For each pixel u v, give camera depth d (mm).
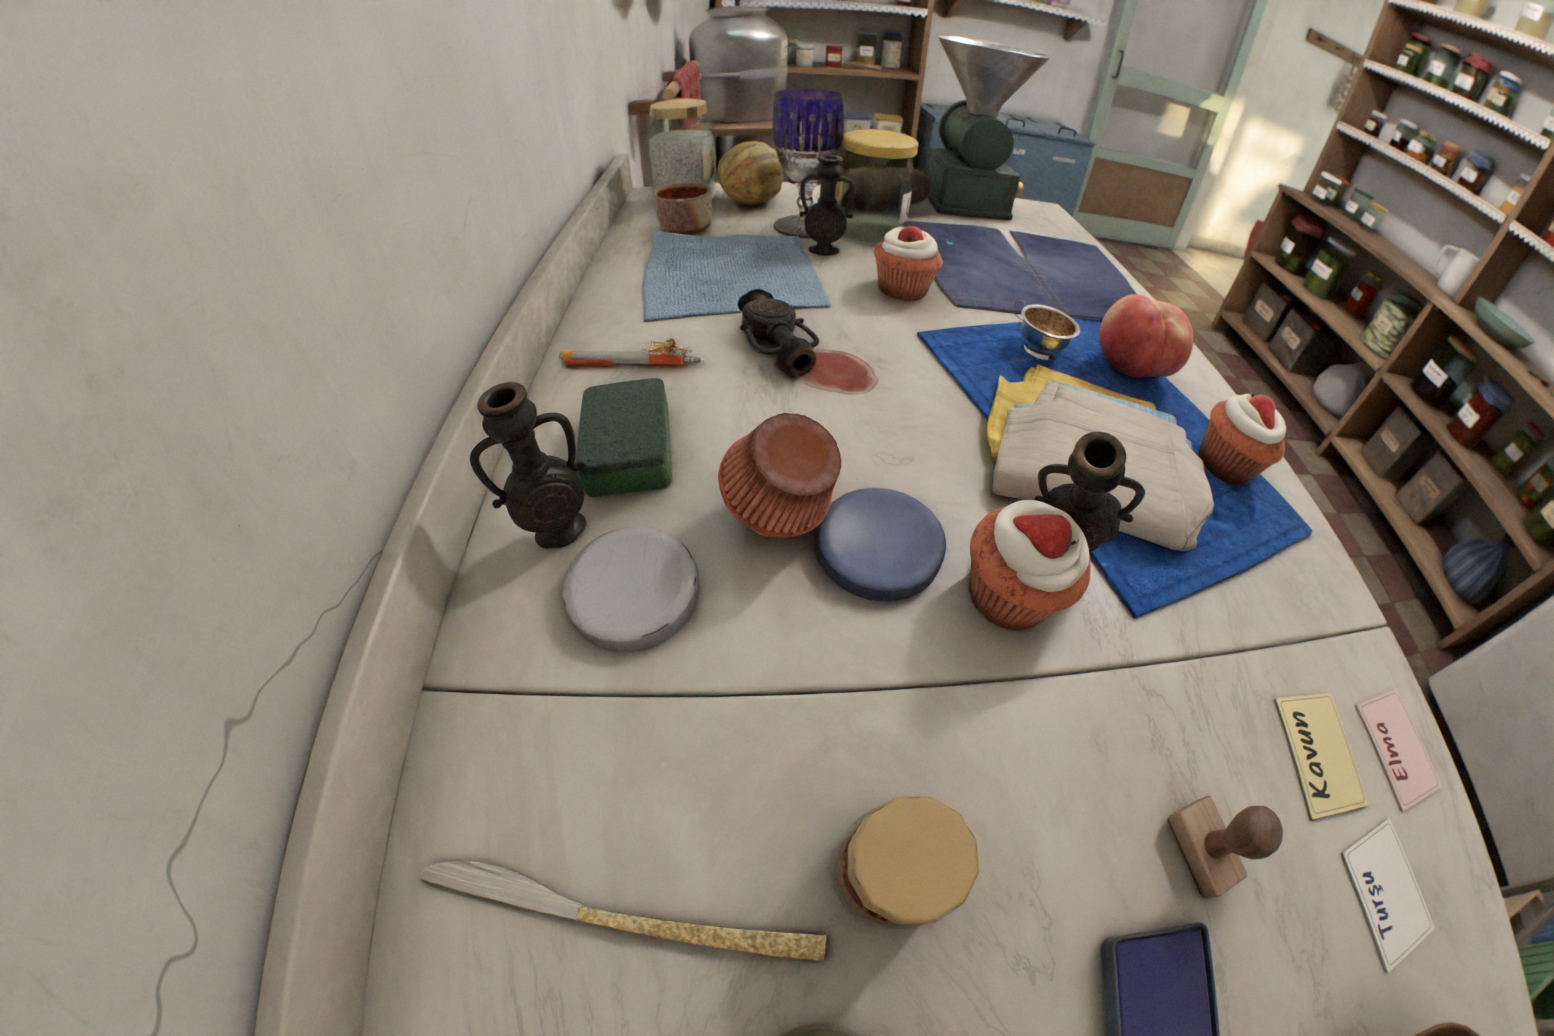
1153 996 194
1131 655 324
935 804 210
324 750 211
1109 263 689
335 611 246
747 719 297
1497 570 1088
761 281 585
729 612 338
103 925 87
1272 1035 178
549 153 508
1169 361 457
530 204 479
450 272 352
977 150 685
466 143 343
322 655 233
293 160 184
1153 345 448
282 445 208
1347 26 1720
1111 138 2558
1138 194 2666
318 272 219
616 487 386
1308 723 287
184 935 118
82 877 86
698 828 260
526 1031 192
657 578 335
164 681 138
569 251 548
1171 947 208
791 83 2384
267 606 197
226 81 131
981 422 454
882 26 2151
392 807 248
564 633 324
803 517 340
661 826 260
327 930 178
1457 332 1234
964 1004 209
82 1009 67
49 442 93
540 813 259
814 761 284
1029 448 393
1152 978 200
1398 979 180
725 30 1103
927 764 284
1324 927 209
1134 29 2041
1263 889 229
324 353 233
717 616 336
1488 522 1241
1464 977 167
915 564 347
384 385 288
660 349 484
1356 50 1813
